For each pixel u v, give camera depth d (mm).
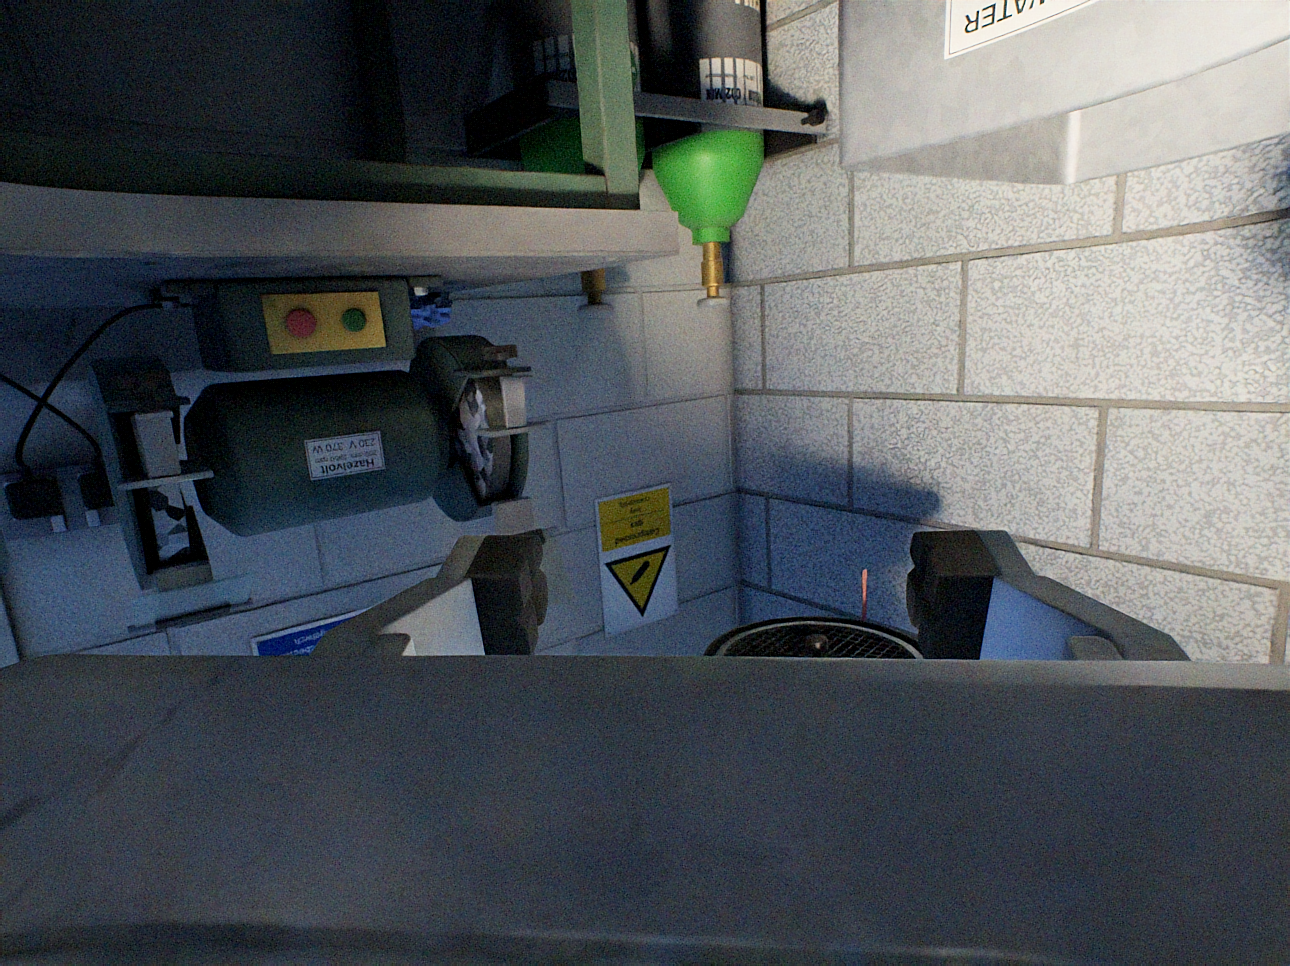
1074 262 1155
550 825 76
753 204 1624
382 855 74
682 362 1671
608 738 85
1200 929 64
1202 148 929
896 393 1438
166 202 538
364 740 88
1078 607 114
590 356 1534
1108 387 1150
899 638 992
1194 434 1076
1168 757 78
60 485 1046
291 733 89
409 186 663
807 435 1621
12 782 86
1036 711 85
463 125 1325
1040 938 64
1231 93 907
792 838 73
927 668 93
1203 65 555
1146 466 1130
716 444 1765
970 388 1320
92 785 85
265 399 798
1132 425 1134
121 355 1072
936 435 1386
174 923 70
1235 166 998
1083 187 1128
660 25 1359
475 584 134
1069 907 66
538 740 86
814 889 68
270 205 575
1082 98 609
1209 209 1021
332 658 102
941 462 1388
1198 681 87
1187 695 85
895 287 1397
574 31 768
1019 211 1204
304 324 764
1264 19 534
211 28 1104
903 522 1476
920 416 1404
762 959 65
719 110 1282
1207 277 1034
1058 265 1173
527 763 83
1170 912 65
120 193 523
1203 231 1031
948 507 1394
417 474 879
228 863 75
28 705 97
